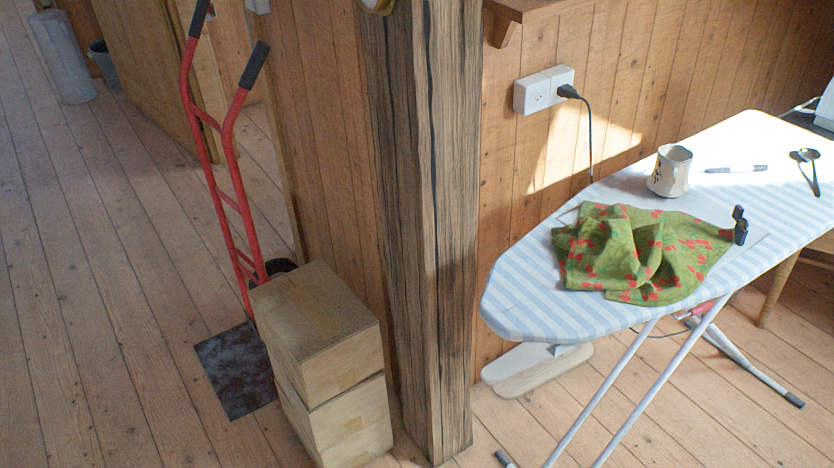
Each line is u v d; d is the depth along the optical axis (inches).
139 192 117.36
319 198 75.49
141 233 107.59
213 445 74.91
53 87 154.72
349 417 65.35
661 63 67.18
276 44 67.70
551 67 58.00
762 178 53.55
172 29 107.43
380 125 48.76
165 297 95.05
